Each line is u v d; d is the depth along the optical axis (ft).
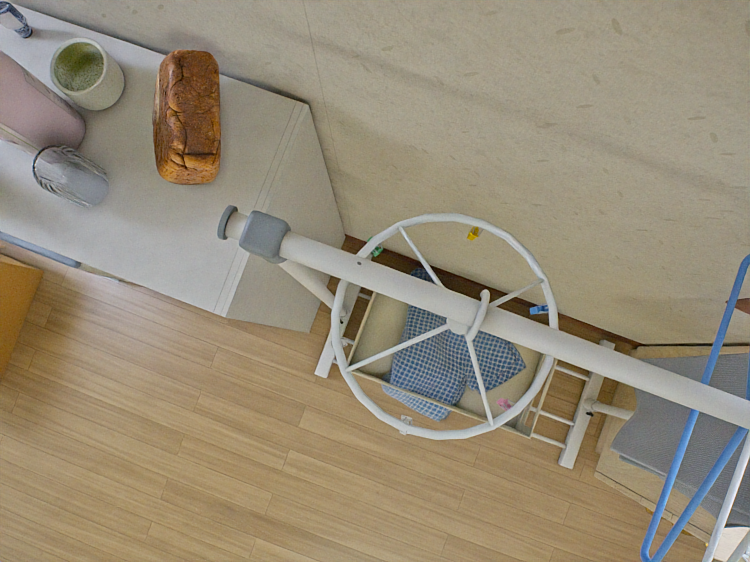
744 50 1.489
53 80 2.737
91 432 6.730
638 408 4.193
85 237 2.916
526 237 4.039
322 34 2.258
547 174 2.813
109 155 2.947
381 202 4.576
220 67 2.986
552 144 2.473
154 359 6.791
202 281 2.898
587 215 3.162
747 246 2.745
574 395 6.751
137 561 6.621
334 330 2.865
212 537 6.641
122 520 6.655
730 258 2.982
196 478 6.690
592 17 1.594
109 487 6.683
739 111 1.752
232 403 6.752
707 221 2.642
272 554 6.626
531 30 1.756
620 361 1.893
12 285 6.369
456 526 6.645
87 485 6.685
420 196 4.008
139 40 3.009
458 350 6.565
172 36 2.803
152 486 6.684
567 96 2.051
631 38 1.618
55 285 6.857
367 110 2.853
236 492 6.678
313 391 6.761
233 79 2.974
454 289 6.844
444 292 1.917
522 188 3.128
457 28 1.890
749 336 4.414
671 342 5.829
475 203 3.703
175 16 2.566
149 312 6.831
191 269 2.903
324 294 3.839
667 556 6.612
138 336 6.811
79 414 6.745
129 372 6.780
